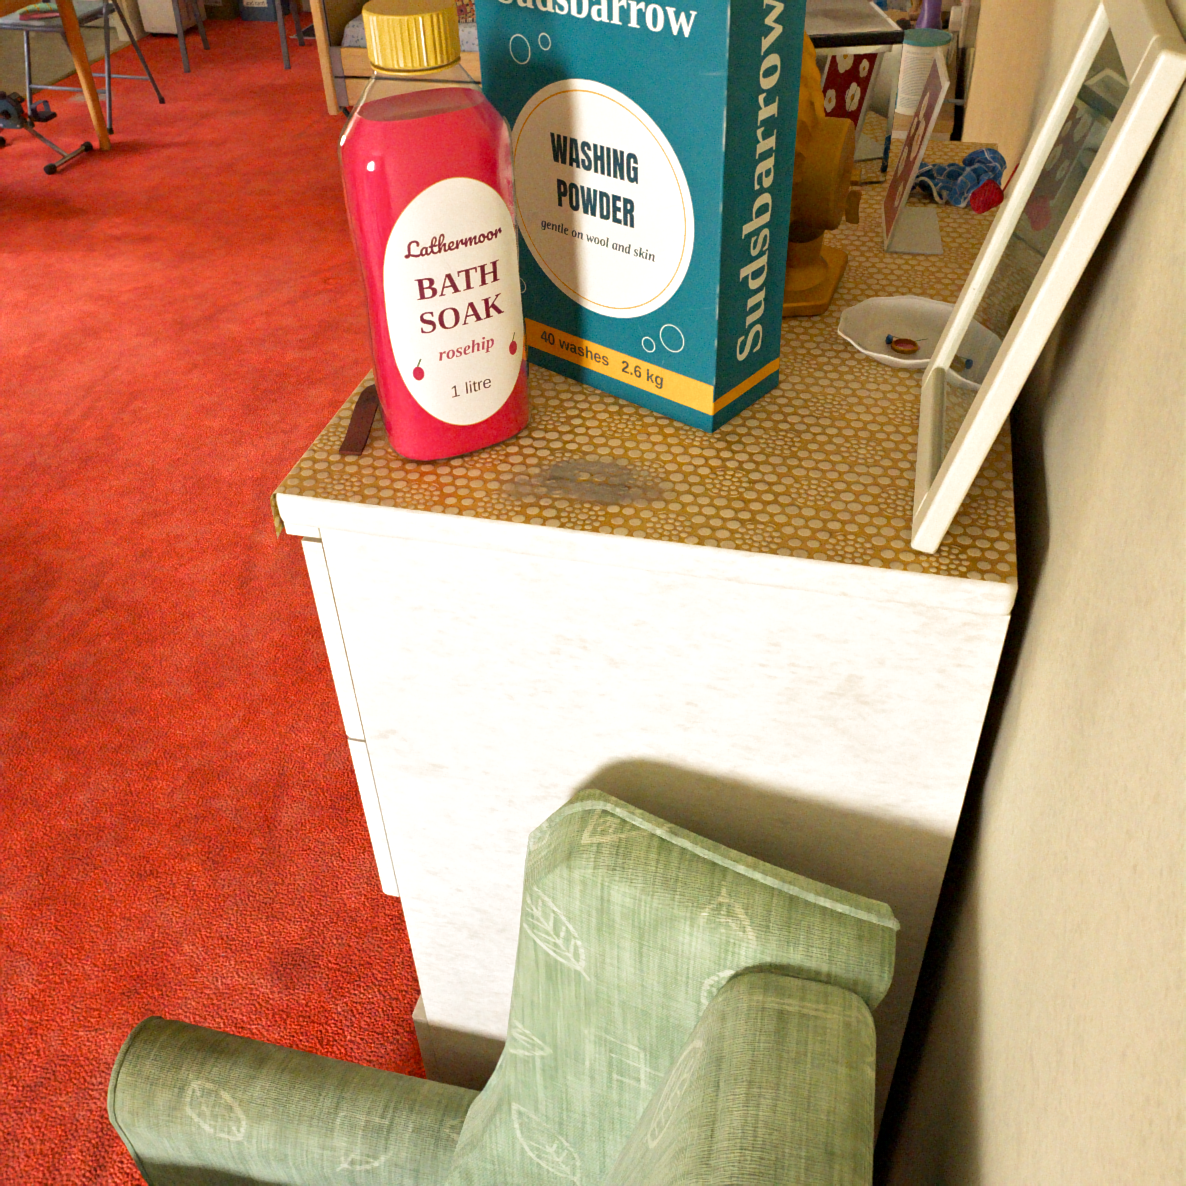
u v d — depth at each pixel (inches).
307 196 179.74
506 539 30.49
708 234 29.59
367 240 28.42
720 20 26.37
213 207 177.39
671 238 30.39
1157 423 20.01
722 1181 26.34
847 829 34.65
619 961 33.22
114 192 183.43
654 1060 35.14
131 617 103.40
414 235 28.14
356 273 157.60
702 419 32.92
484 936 42.98
